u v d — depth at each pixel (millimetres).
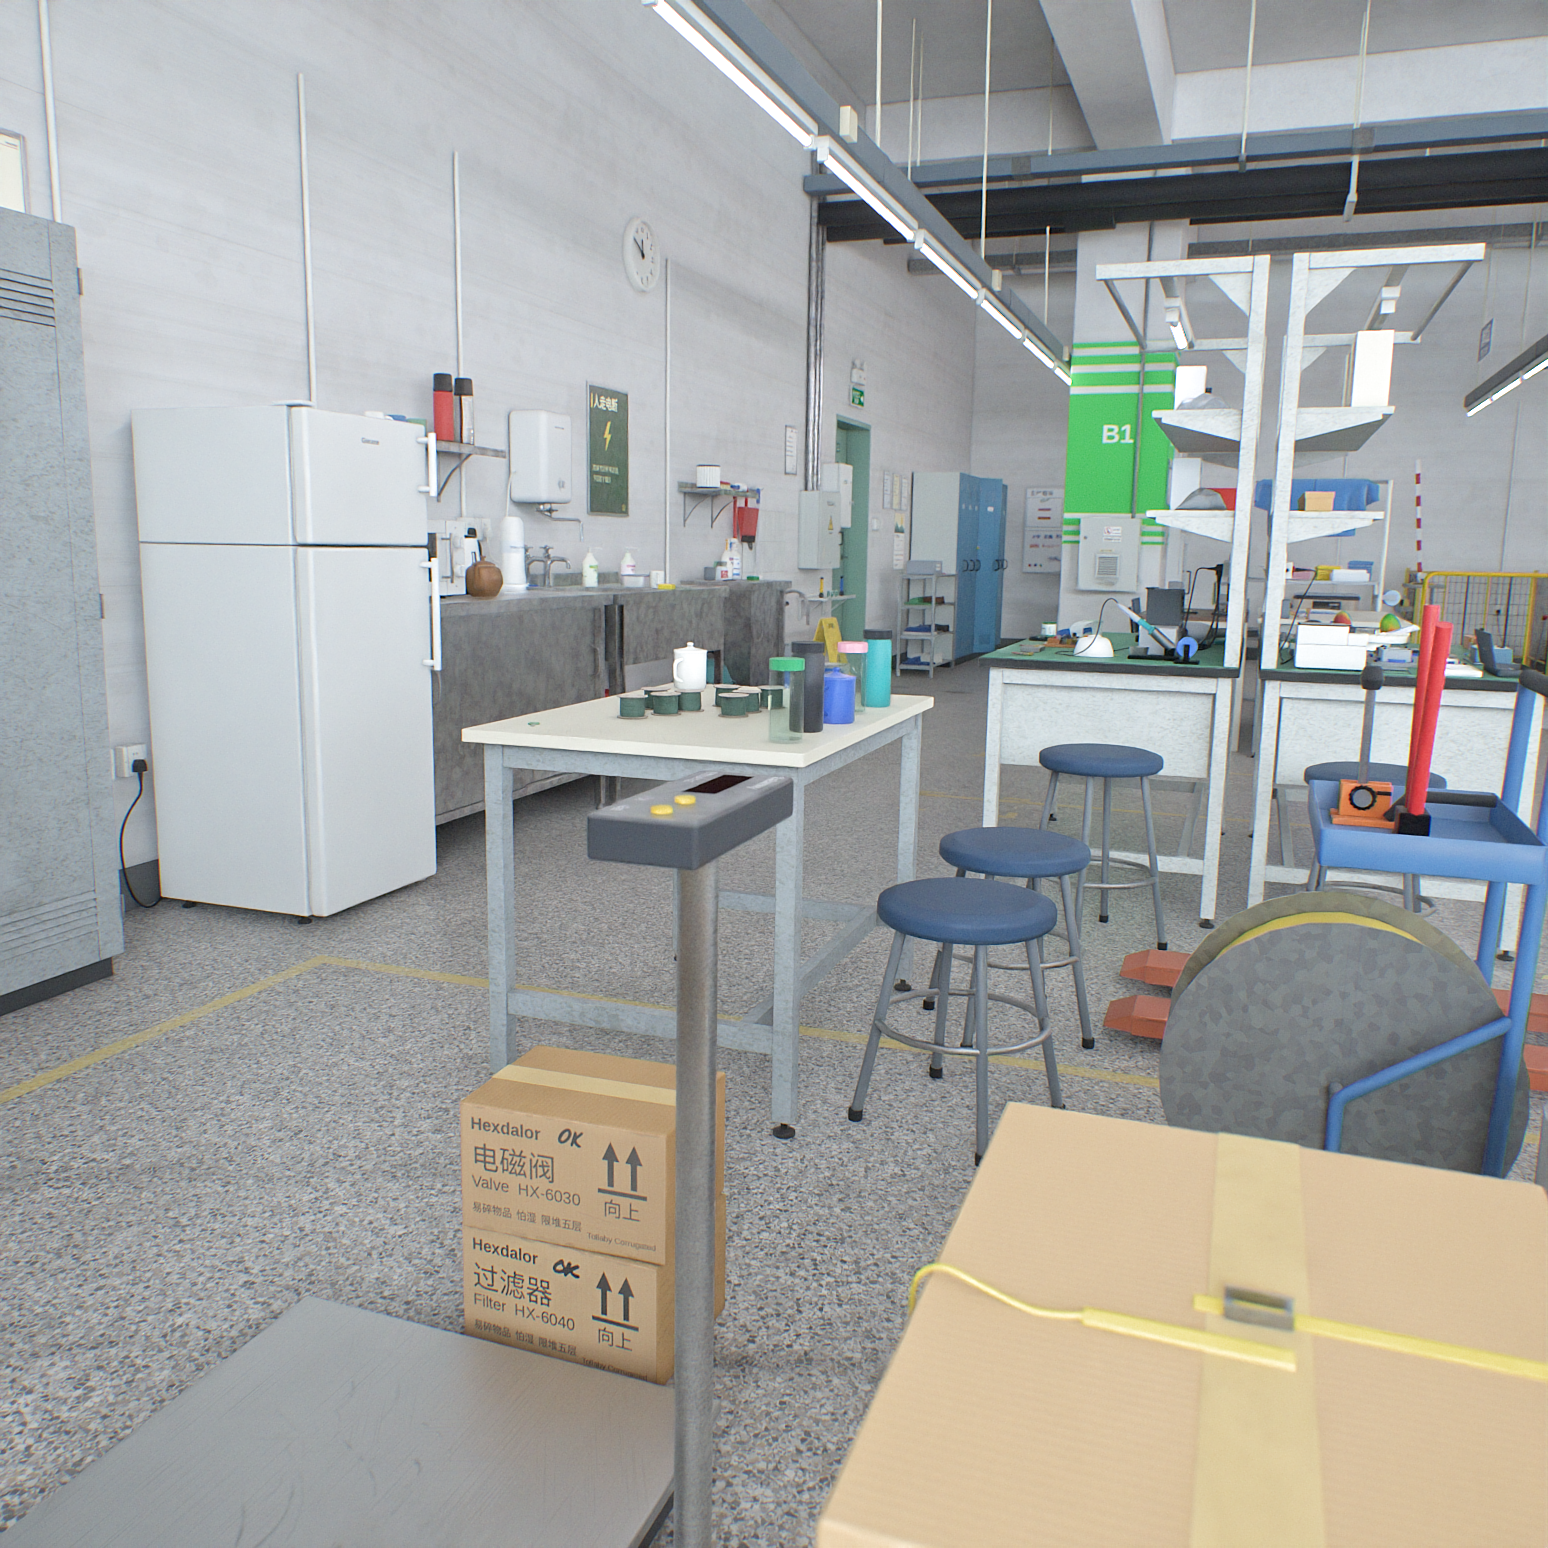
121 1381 1727
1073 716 3988
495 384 5540
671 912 3973
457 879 4319
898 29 8586
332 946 3586
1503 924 3619
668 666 7400
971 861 2871
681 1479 1267
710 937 1178
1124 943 3735
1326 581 8415
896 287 11249
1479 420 12792
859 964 3507
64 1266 1996
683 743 2401
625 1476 1424
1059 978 3420
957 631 12371
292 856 3724
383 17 4690
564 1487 1406
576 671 5222
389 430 3826
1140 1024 2908
